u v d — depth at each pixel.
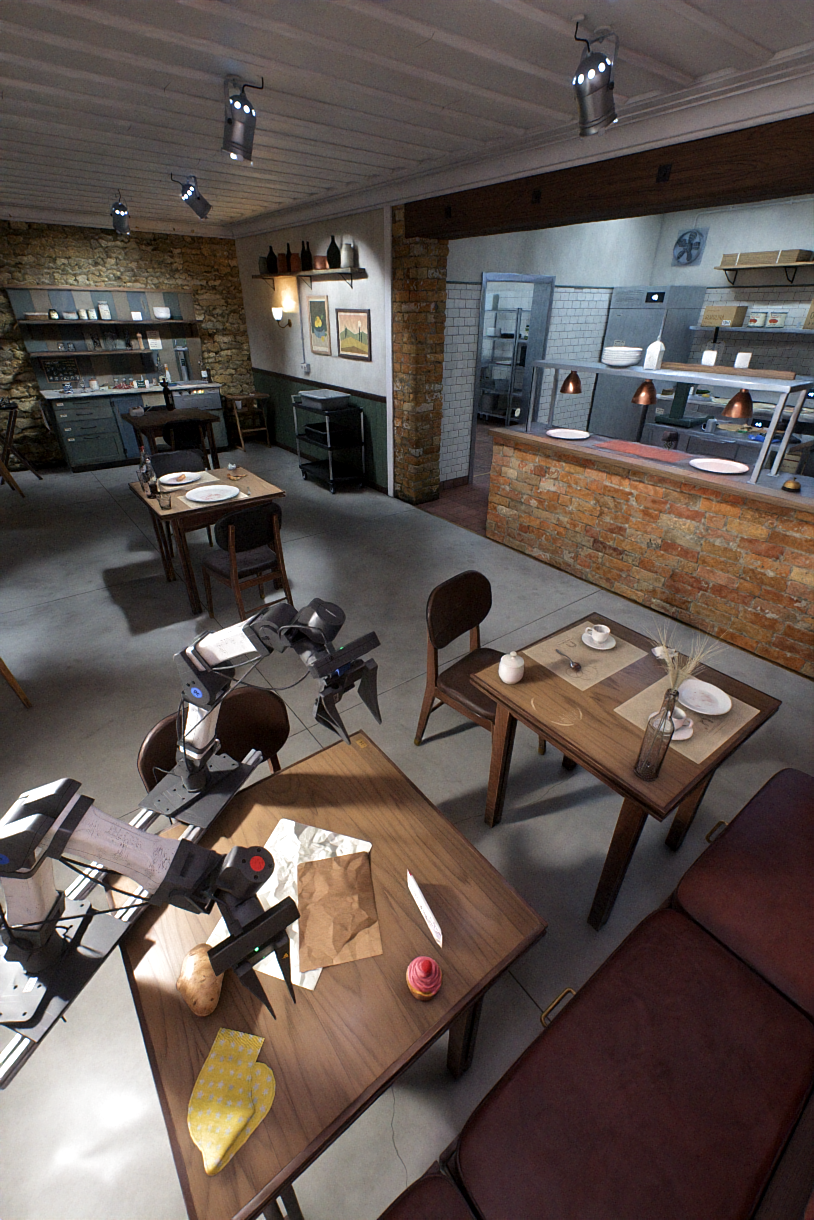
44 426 6.418
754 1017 1.163
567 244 5.592
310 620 0.900
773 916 1.353
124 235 6.134
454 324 5.126
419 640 3.271
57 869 1.939
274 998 0.934
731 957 1.272
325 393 5.923
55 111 2.789
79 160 3.825
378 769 1.392
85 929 1.001
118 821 0.779
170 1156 1.296
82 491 5.789
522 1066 1.086
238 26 1.890
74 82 2.399
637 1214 0.912
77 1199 1.237
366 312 5.070
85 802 0.762
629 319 6.195
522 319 8.306
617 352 3.390
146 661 3.060
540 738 2.395
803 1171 1.005
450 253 4.796
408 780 1.360
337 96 2.575
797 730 2.602
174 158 3.656
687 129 2.627
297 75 2.291
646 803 1.317
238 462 6.907
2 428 6.179
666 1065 1.087
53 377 6.207
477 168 3.597
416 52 2.124
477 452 7.481
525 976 1.640
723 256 5.683
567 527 3.997
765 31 1.965
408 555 4.383
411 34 1.930
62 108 2.785
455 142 3.189
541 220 3.397
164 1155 1.298
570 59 2.177
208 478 3.694
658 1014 1.162
